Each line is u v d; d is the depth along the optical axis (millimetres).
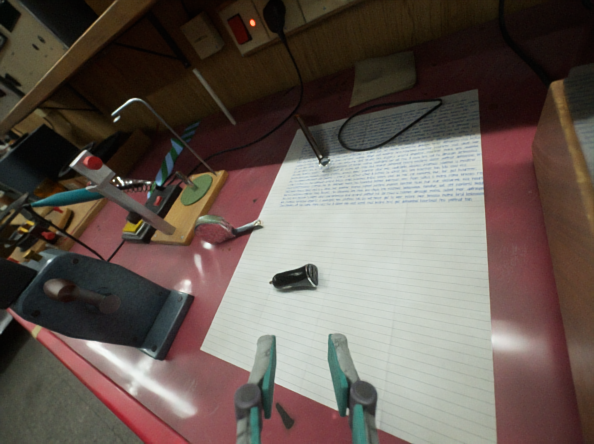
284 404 236
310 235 335
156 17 587
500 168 268
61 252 280
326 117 480
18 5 382
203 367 298
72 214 828
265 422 235
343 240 307
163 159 771
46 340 496
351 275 277
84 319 290
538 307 192
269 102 643
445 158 305
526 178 250
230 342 300
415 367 206
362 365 224
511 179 256
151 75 740
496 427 169
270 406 144
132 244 554
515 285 206
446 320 214
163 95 795
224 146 619
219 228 382
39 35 420
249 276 344
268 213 400
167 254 468
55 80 477
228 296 341
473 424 174
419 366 205
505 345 189
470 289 219
